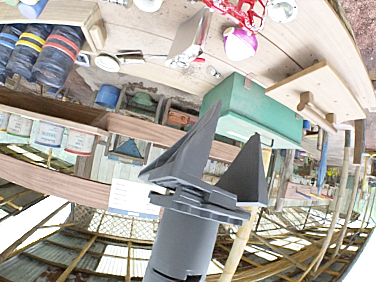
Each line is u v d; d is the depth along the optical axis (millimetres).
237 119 376
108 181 3006
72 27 200
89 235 2938
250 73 362
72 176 458
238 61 331
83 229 2813
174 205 91
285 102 342
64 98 2908
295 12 141
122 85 2433
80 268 1580
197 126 132
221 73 409
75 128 350
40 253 1446
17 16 129
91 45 259
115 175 3055
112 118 501
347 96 204
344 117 279
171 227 108
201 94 598
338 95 217
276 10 154
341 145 2349
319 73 192
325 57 202
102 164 2959
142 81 2157
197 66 402
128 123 521
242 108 384
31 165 397
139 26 266
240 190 140
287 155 643
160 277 87
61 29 188
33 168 400
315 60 219
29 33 162
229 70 382
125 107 2966
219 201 95
